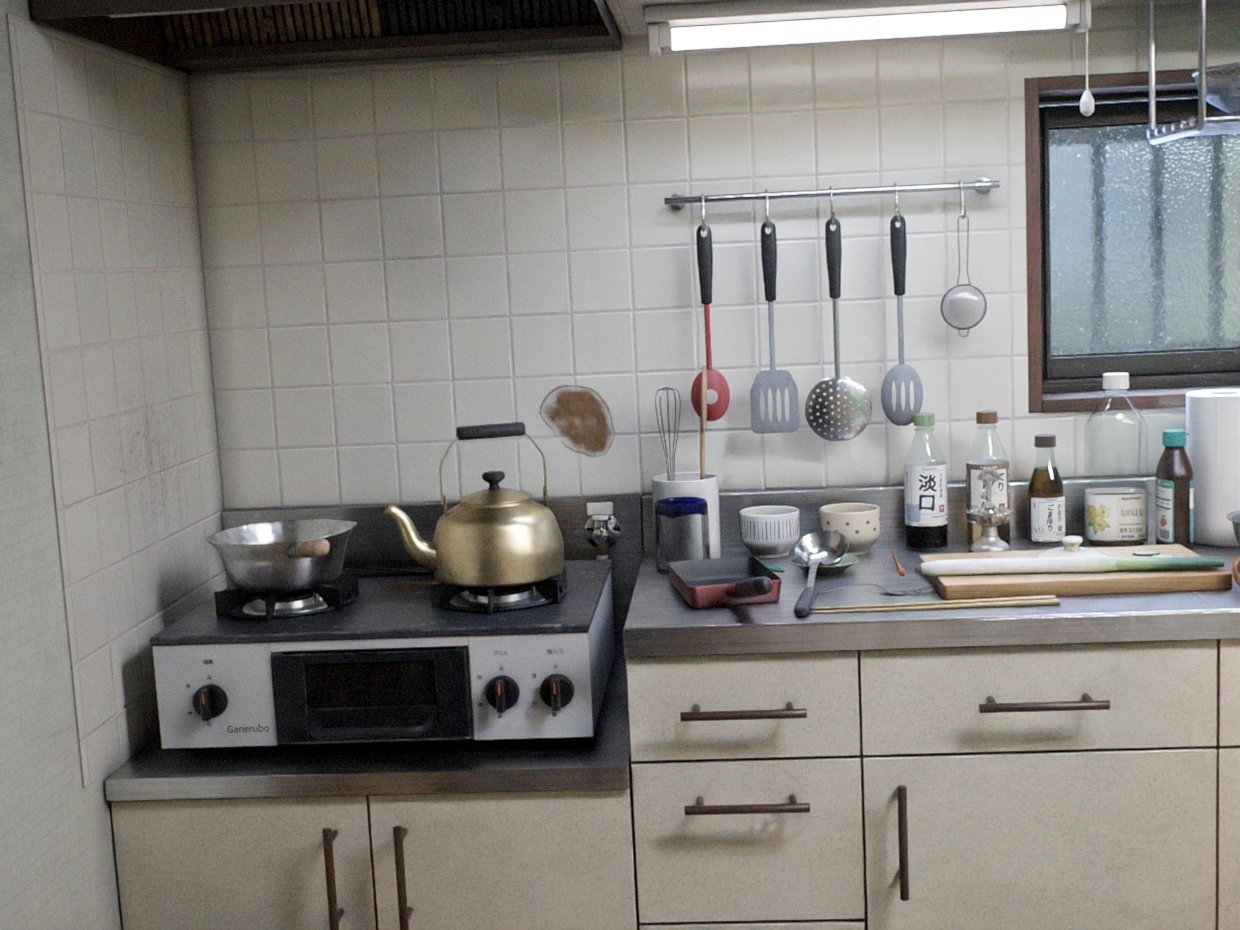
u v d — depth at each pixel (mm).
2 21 1799
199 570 2386
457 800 1982
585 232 2410
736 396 2431
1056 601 1947
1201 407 2261
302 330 2459
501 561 2060
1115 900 1947
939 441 2421
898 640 1905
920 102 2351
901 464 2430
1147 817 1929
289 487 2496
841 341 2409
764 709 1940
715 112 2372
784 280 2401
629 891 1985
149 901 2027
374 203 2424
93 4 1860
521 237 2417
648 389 2438
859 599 2036
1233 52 2314
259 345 2466
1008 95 2342
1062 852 1942
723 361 2425
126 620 2091
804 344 2413
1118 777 1925
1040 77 2335
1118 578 1992
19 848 1760
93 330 2019
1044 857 1945
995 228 2371
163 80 2313
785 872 1968
